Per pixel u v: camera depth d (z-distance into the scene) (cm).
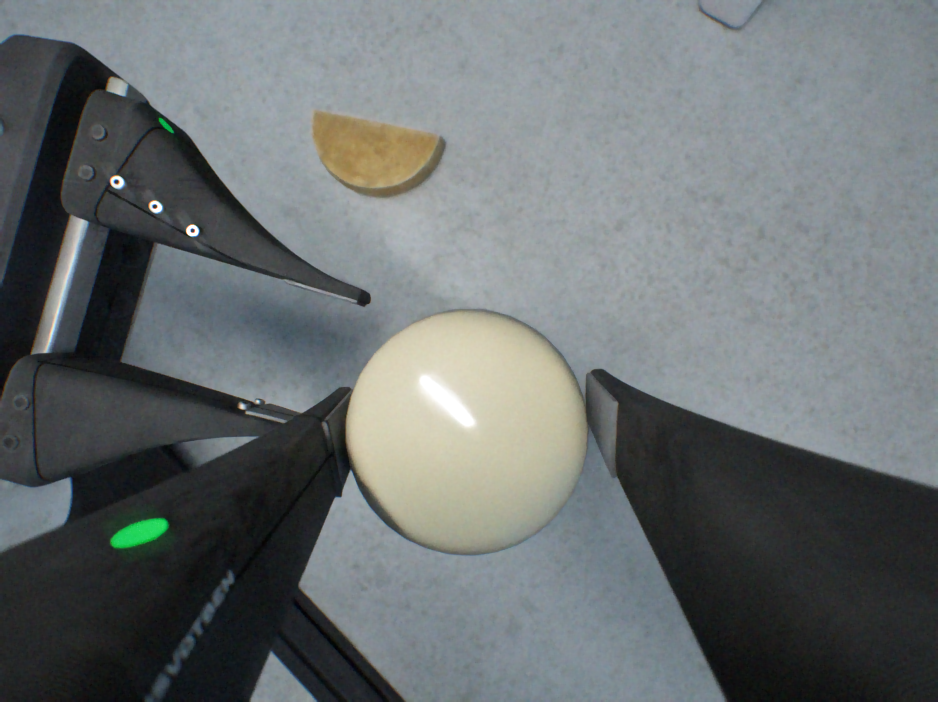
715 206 46.8
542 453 9.0
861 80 46.1
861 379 45.8
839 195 46.1
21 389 13.1
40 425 13.1
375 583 48.6
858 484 5.3
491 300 48.2
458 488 9.0
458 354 9.1
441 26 48.9
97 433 13.3
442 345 9.2
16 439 13.0
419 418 9.0
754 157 46.7
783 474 5.7
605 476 47.2
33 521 43.1
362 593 48.7
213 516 5.8
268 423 13.9
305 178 49.6
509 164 48.2
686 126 47.1
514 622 47.6
